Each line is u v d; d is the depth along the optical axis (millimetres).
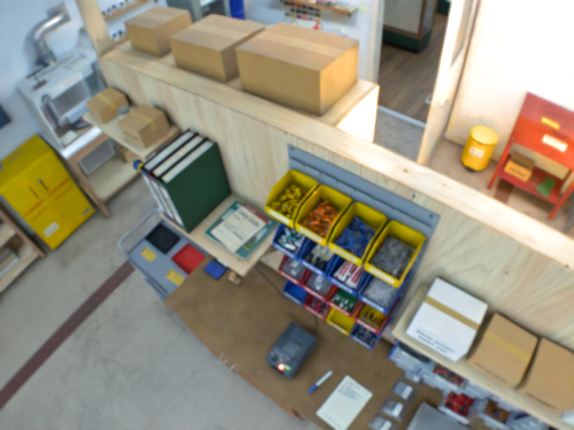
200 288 1808
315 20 3506
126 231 3204
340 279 1134
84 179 2883
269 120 1051
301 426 2132
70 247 3113
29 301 2748
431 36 5435
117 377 2350
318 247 1201
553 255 714
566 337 823
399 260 946
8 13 2150
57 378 2322
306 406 1425
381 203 948
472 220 793
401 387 1447
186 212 1328
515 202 3187
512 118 3120
